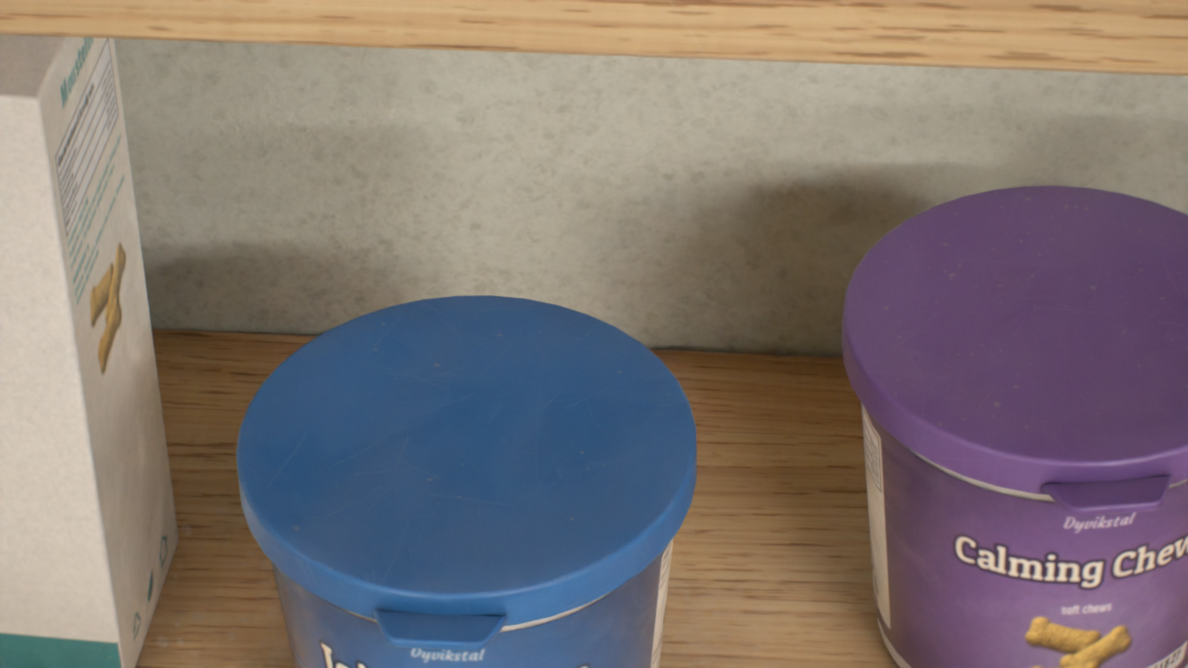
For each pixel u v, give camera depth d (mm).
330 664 736
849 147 863
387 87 864
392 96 866
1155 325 763
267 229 897
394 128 872
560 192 881
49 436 760
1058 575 756
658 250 890
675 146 868
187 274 909
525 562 706
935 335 761
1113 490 727
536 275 899
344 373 755
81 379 749
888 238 788
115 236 769
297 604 732
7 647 806
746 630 824
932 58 542
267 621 829
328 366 757
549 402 746
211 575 842
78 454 762
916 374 751
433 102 866
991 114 853
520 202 884
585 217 885
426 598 699
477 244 894
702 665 815
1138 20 534
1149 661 785
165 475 832
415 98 866
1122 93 845
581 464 730
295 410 745
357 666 728
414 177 882
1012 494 741
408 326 767
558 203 883
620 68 854
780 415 885
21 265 729
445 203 886
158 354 910
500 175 879
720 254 889
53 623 799
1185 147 854
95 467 766
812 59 545
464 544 711
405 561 707
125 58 866
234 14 549
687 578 838
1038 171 863
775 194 875
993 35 538
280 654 820
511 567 705
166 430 885
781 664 815
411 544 711
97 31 553
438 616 701
